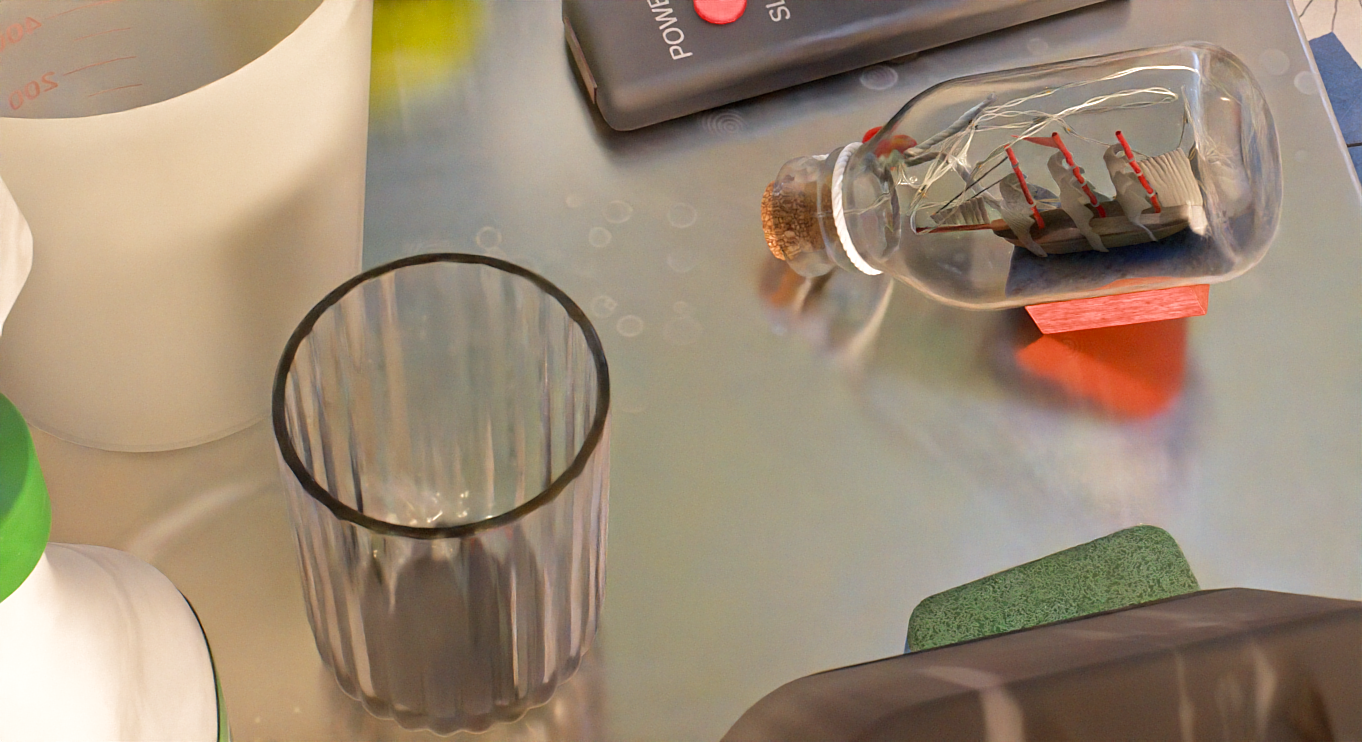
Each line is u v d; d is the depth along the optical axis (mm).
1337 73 1902
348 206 659
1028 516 698
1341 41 1919
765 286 729
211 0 763
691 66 747
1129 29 794
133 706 493
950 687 172
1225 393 726
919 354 722
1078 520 698
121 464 678
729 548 683
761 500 692
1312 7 1934
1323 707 176
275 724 643
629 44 749
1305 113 783
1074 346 729
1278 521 705
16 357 646
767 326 722
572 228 733
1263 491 710
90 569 488
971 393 717
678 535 683
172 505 673
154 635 514
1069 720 171
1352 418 725
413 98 751
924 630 641
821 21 761
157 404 688
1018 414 715
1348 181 771
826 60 761
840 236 707
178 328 702
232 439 685
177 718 515
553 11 774
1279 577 695
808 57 758
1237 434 719
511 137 748
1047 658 178
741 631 670
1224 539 700
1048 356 726
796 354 718
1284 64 793
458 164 740
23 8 684
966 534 693
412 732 646
